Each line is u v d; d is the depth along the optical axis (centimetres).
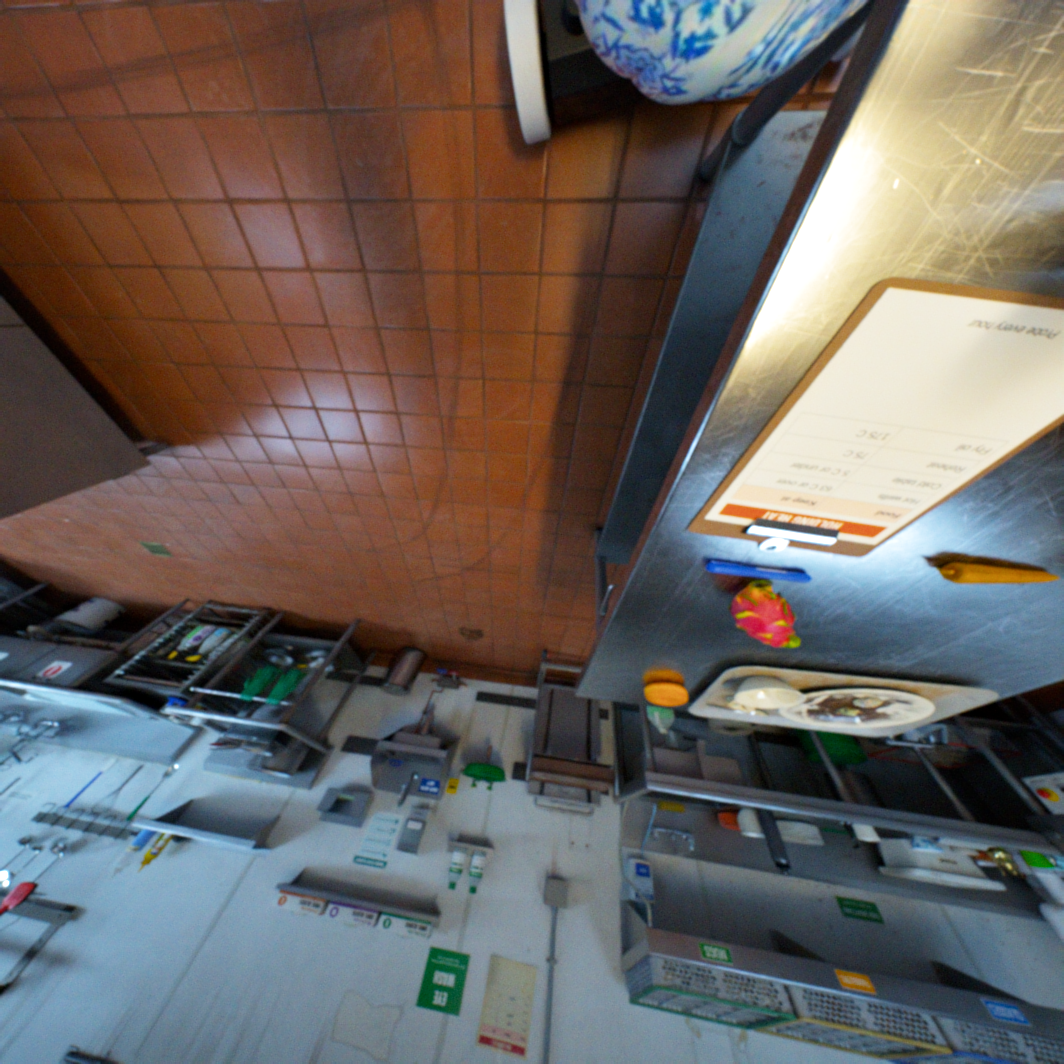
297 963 165.9
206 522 198.9
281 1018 153.2
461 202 85.4
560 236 87.4
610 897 186.8
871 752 251.5
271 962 166.0
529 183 81.2
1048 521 38.5
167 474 173.3
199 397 137.5
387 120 77.1
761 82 15.4
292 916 178.5
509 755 244.3
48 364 114.5
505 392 118.8
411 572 207.6
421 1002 157.4
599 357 106.6
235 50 72.8
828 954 172.0
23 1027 149.8
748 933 177.2
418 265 95.8
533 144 76.7
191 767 233.6
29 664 223.0
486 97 72.8
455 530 174.5
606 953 170.6
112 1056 144.6
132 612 318.8
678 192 79.0
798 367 30.9
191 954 167.3
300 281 102.7
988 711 228.3
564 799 211.1
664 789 169.6
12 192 96.4
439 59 70.1
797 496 40.1
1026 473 35.0
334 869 193.5
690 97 15.7
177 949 168.6
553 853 201.3
